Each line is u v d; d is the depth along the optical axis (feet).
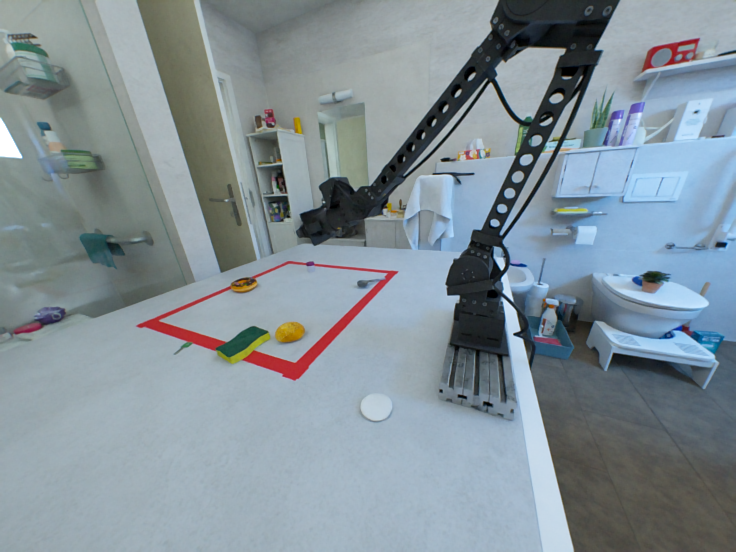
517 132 5.777
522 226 5.926
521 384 1.488
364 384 1.543
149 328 2.350
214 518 0.946
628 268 5.396
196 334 2.203
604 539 2.463
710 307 5.083
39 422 1.407
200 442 1.240
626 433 3.445
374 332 2.081
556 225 5.642
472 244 1.529
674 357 4.096
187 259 3.626
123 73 2.793
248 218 4.562
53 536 0.922
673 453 3.171
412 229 5.016
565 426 3.588
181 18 3.562
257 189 8.112
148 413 1.424
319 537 0.878
